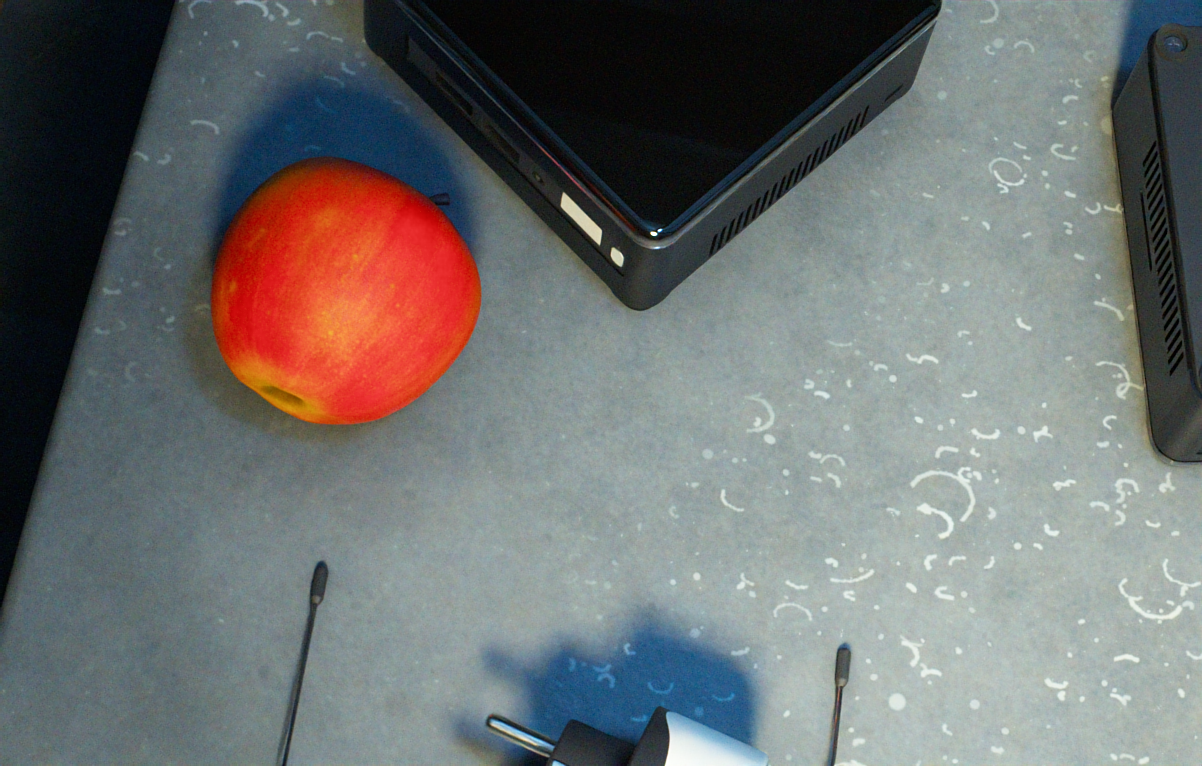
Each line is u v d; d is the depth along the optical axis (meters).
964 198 0.862
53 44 1.662
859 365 0.838
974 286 0.853
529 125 0.791
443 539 0.799
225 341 0.765
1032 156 0.870
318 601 0.782
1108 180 0.872
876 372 0.838
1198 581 0.833
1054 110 0.877
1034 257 0.859
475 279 0.780
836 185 0.856
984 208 0.862
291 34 0.843
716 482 0.818
